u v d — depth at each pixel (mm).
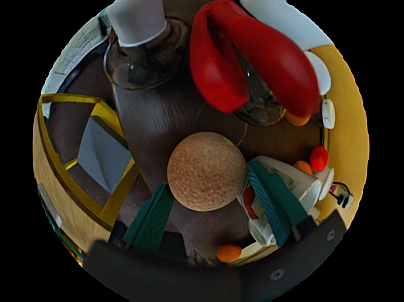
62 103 507
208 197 76
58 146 597
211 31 75
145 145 126
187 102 124
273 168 109
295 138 168
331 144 200
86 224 103
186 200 83
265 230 76
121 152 609
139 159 128
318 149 157
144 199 973
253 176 85
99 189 856
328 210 190
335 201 159
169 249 854
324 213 212
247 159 155
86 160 555
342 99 97
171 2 67
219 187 75
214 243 193
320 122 148
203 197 77
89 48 270
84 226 102
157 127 124
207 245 191
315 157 159
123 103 109
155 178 136
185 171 79
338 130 155
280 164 111
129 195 936
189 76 117
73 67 283
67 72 248
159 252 770
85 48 228
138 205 976
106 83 668
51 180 64
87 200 126
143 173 132
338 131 156
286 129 159
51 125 468
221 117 135
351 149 97
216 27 70
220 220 174
